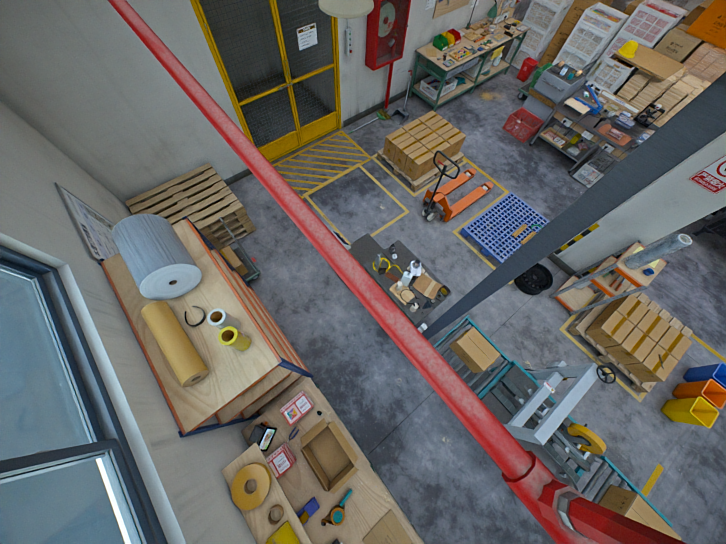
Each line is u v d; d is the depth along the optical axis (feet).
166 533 3.846
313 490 7.005
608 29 15.127
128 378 4.891
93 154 9.866
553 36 18.249
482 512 9.036
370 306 1.332
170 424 5.099
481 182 15.095
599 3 15.696
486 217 13.529
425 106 17.661
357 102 15.835
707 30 13.641
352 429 9.894
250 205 13.910
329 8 4.418
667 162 2.060
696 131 1.868
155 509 3.950
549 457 8.027
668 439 10.132
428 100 16.990
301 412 7.294
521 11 19.710
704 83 13.784
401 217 13.921
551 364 8.337
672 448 10.016
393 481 9.296
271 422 7.605
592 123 13.828
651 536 0.687
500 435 1.099
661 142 2.025
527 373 9.008
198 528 4.154
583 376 6.667
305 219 1.504
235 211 11.597
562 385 10.781
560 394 10.640
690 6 18.376
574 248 11.878
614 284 10.097
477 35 16.349
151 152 10.979
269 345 5.922
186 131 11.220
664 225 9.025
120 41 8.290
